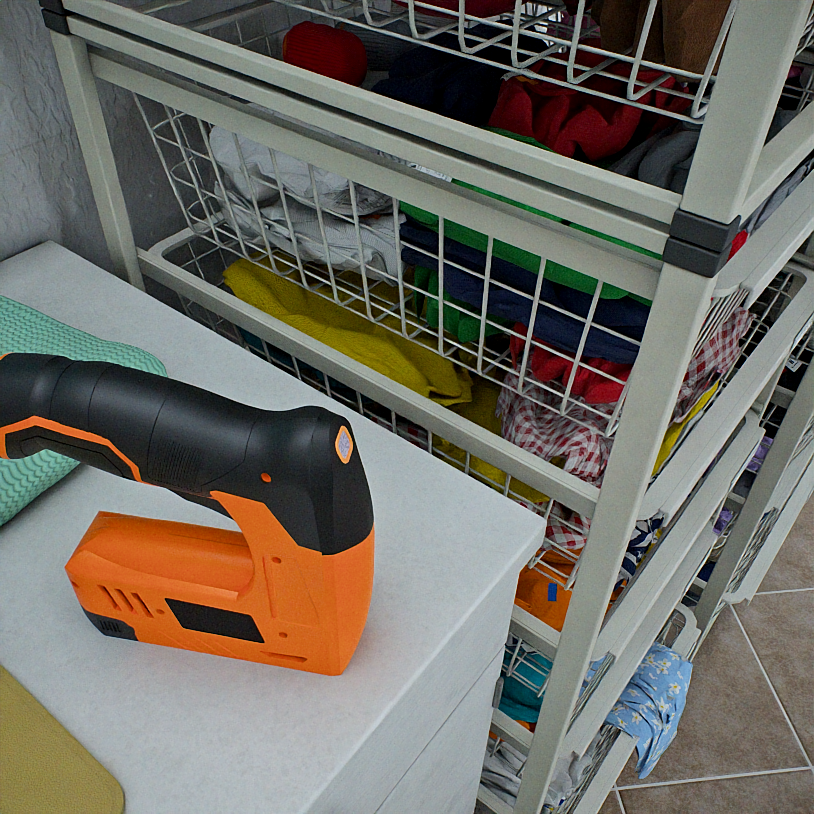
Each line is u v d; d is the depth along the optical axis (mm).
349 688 451
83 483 558
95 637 471
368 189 680
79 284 733
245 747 426
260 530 377
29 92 716
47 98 732
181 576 425
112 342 615
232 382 639
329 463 348
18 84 706
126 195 843
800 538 1633
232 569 421
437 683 543
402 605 491
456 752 684
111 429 352
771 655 1438
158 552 426
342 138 703
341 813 495
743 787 1269
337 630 426
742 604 1515
